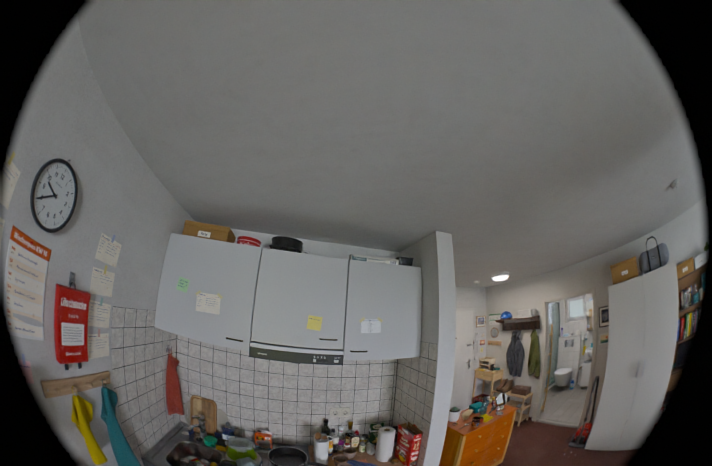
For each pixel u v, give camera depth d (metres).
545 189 0.719
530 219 1.002
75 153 0.233
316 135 0.625
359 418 1.221
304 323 1.082
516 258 1.771
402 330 1.203
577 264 1.904
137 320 0.676
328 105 0.514
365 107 0.516
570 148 0.463
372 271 1.275
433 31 0.288
